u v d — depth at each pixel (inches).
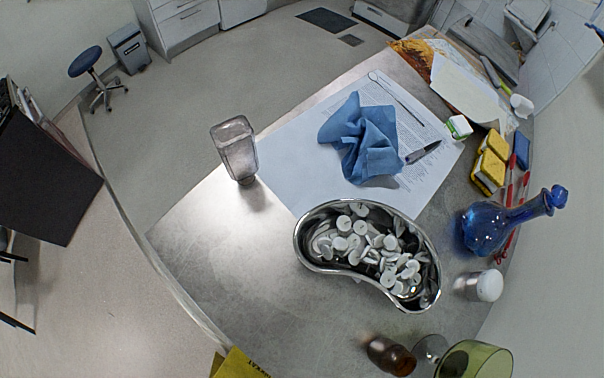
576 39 11.78
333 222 14.51
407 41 24.04
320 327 12.18
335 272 11.46
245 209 14.71
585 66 10.02
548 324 6.45
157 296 40.37
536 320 7.70
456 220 15.17
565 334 4.61
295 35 74.59
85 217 44.95
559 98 16.70
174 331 37.88
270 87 62.78
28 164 24.46
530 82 29.28
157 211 47.46
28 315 29.73
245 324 12.01
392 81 20.26
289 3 85.97
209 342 37.86
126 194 48.36
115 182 49.30
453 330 11.95
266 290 12.90
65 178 35.66
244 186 15.30
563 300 6.37
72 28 38.63
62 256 39.93
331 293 13.01
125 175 50.22
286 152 16.38
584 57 10.00
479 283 11.72
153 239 13.49
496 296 10.64
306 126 17.34
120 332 35.66
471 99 20.80
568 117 13.67
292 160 16.16
